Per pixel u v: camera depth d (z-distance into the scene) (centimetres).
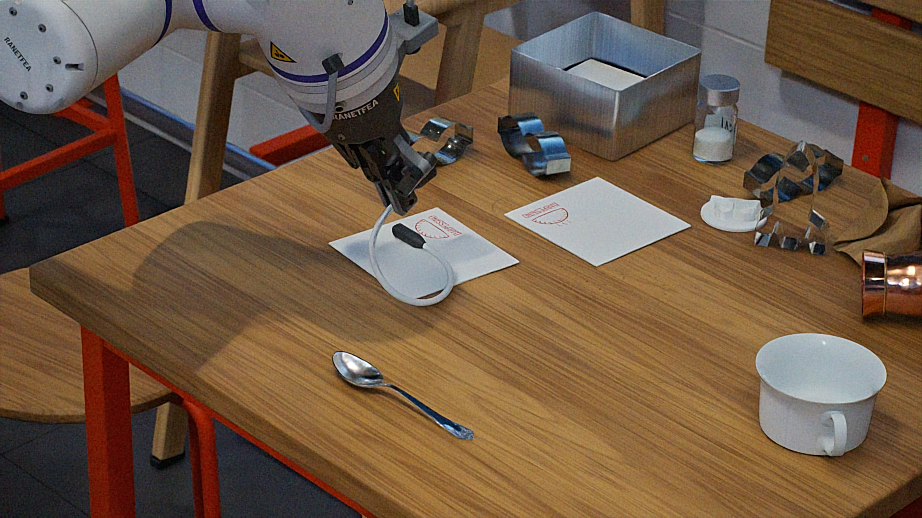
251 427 176.4
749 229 203.1
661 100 216.7
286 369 180.5
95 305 188.1
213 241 198.3
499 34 284.0
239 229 200.3
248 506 289.5
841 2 269.6
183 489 292.2
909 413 178.2
